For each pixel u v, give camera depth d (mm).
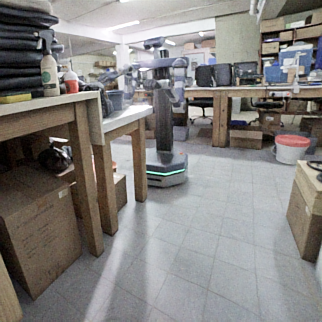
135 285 858
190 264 939
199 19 5048
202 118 4151
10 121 615
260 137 2204
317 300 723
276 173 1717
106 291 838
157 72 1809
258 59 4473
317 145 2193
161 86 1254
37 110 699
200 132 3354
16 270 823
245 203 1367
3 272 666
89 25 5188
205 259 955
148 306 754
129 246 1118
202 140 2951
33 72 798
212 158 2263
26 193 876
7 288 679
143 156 1491
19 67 749
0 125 587
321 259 752
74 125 873
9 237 715
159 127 1929
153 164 1722
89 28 5198
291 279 797
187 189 1682
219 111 2474
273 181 1593
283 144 1854
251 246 987
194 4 4002
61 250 939
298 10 3716
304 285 772
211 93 2492
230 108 3587
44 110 725
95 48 7368
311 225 825
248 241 1023
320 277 755
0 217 713
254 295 749
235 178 1747
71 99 769
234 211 1301
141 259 1012
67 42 7078
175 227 1238
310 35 3551
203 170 1996
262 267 861
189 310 722
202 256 977
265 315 684
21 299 811
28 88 749
